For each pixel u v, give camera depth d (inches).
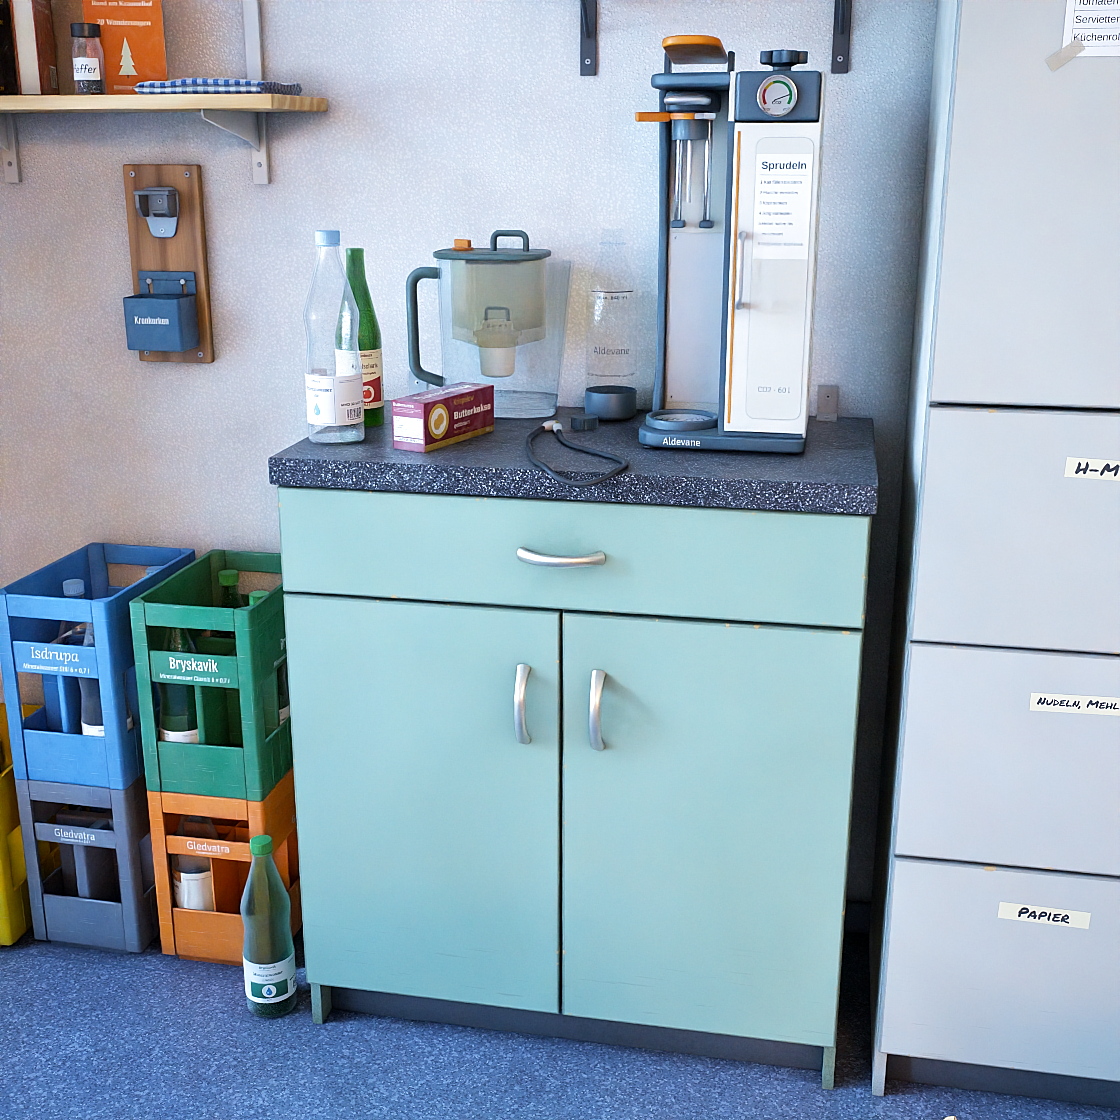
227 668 83.66
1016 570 67.17
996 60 61.03
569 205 84.26
